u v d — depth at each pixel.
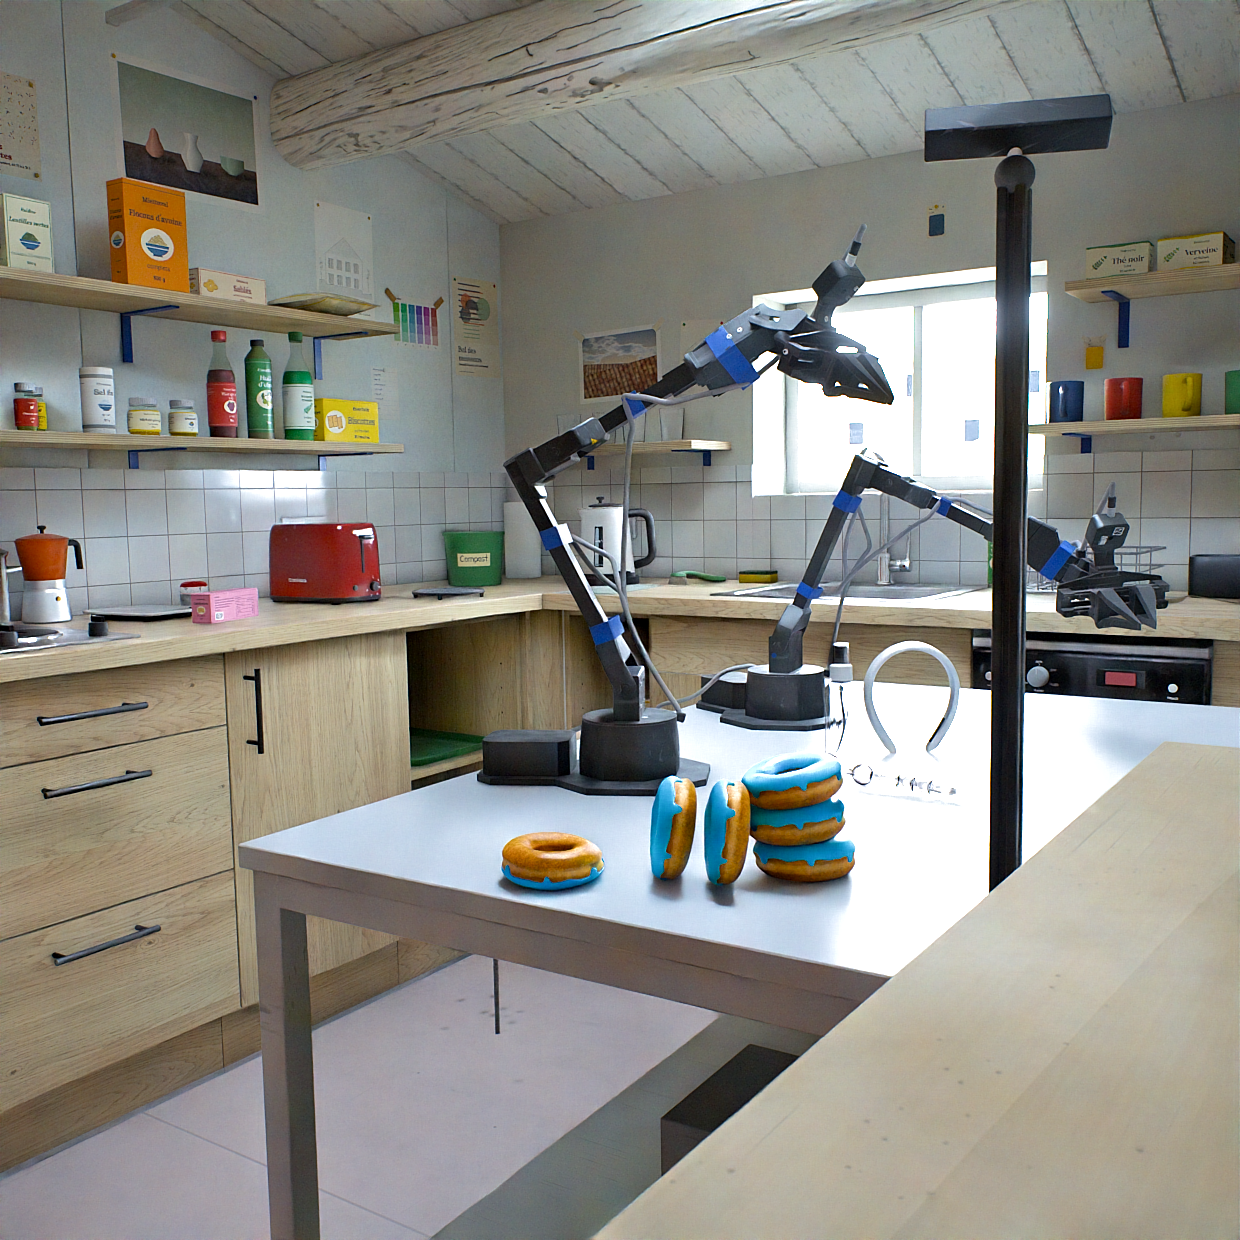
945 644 2.604
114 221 2.627
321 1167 2.146
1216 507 2.809
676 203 3.533
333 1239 1.936
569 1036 2.651
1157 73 2.683
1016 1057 0.329
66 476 2.714
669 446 3.361
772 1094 0.311
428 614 2.799
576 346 3.774
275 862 1.300
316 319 2.997
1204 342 2.801
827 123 3.053
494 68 2.725
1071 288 2.740
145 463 2.886
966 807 1.431
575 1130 1.802
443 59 2.804
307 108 3.062
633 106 3.083
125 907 2.231
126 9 2.551
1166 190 2.816
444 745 3.174
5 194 2.401
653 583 3.432
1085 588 1.754
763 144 3.194
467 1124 2.285
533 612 3.219
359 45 2.955
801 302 3.561
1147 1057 0.328
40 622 2.556
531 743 1.584
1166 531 2.872
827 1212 0.260
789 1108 0.304
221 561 3.063
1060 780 1.555
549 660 3.203
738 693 2.058
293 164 3.198
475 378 3.834
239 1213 2.011
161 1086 2.385
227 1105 2.373
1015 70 2.735
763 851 1.176
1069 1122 0.295
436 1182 2.092
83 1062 2.174
